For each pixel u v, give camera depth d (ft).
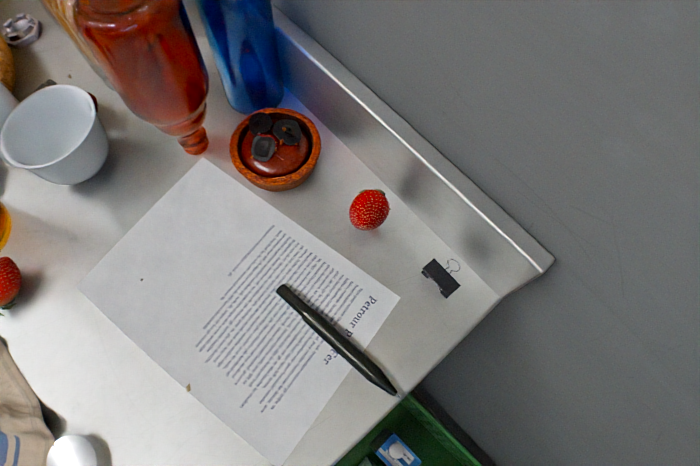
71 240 1.219
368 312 1.171
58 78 1.458
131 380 1.076
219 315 1.152
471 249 1.153
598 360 1.119
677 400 0.935
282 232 1.253
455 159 1.072
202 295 1.172
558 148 0.784
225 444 1.028
